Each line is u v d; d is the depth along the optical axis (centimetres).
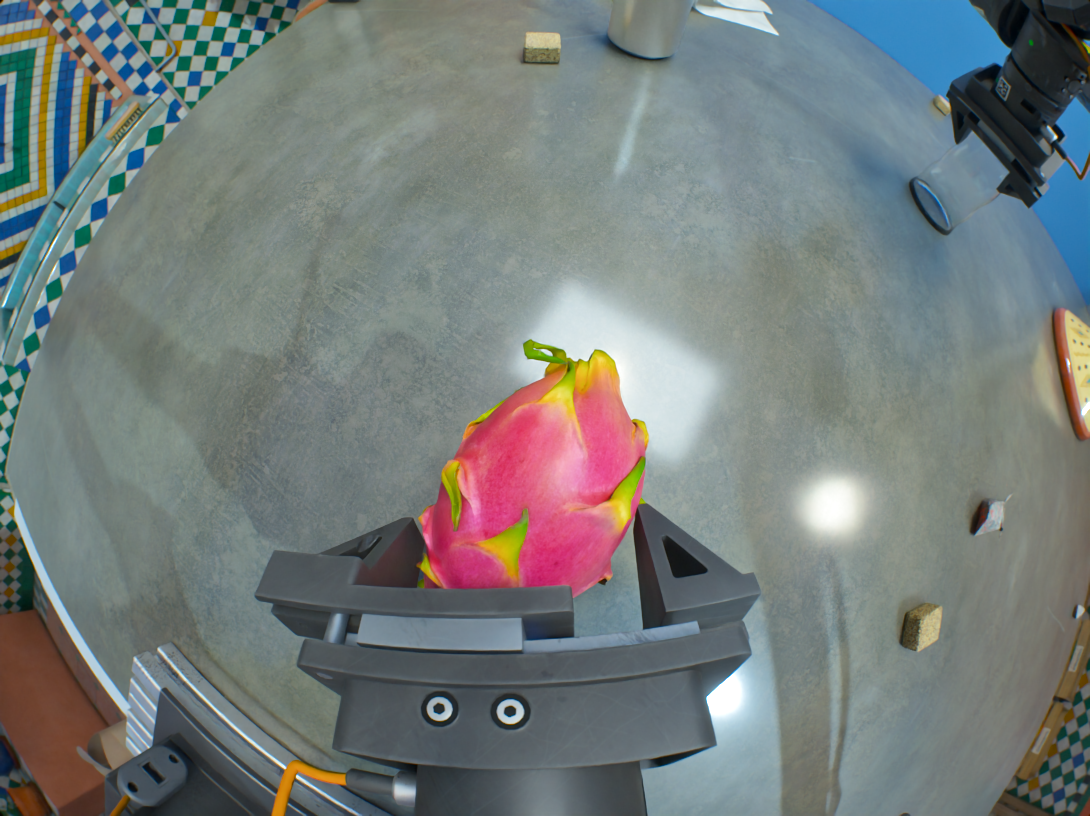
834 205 23.6
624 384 20.2
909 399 21.0
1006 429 21.3
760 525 19.2
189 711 12.4
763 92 25.8
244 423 19.0
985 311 23.4
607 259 21.4
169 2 44.5
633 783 6.1
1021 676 16.2
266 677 16.4
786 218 22.9
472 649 7.6
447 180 22.1
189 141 23.2
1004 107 8.8
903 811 13.9
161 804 6.0
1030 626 17.5
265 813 10.4
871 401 20.8
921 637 16.1
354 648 7.3
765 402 20.4
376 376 19.8
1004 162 11.8
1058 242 29.2
